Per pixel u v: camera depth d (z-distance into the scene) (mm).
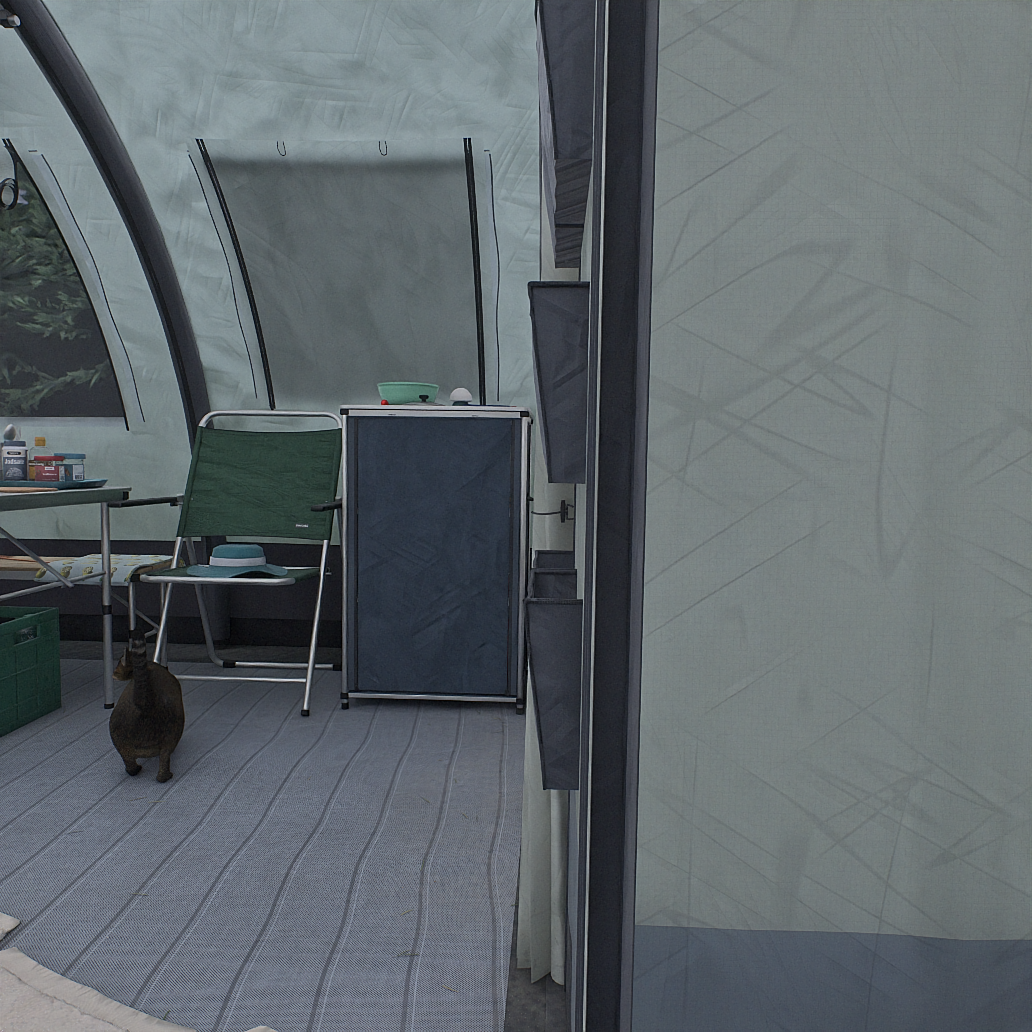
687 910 651
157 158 2443
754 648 635
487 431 2385
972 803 631
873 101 599
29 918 1330
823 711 633
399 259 2631
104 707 2430
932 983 646
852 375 615
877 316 610
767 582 632
